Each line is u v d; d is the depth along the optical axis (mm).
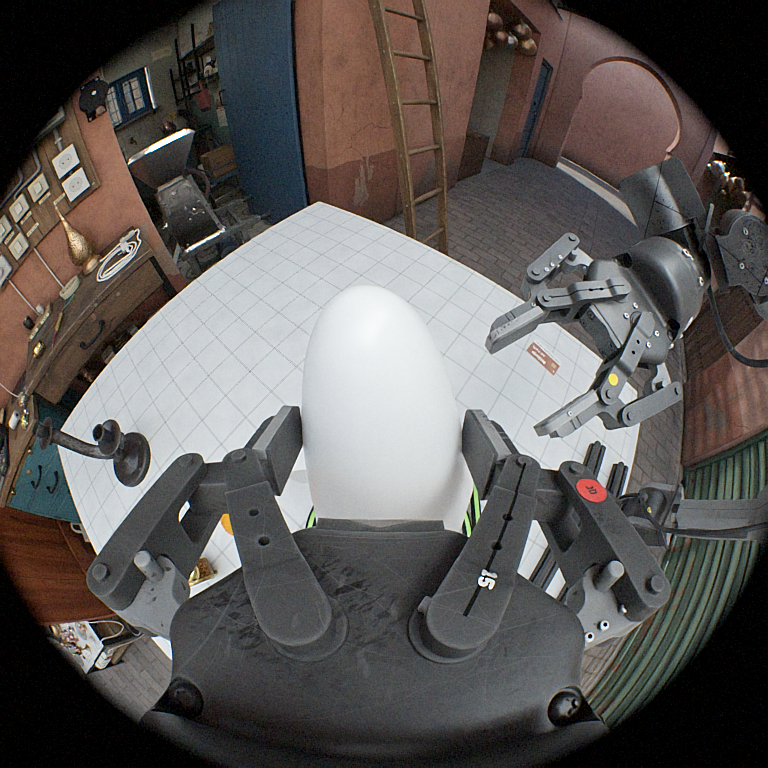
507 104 2281
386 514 107
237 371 500
